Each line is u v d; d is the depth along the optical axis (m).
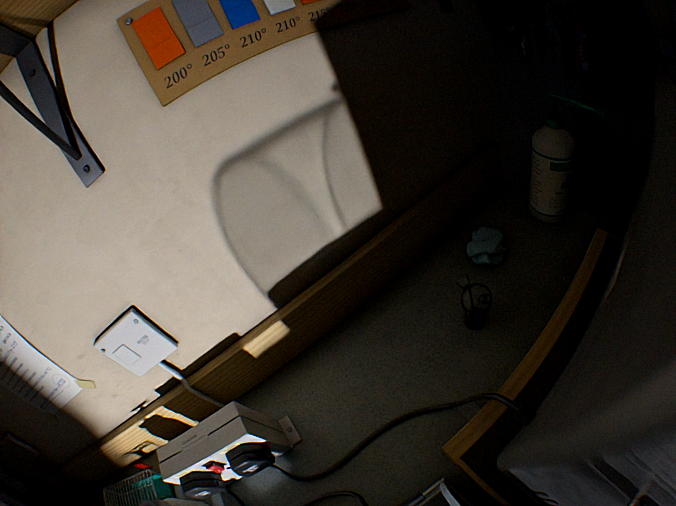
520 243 0.405
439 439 0.259
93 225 0.212
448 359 0.329
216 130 0.247
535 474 0.081
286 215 0.332
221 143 0.255
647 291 0.051
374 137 0.349
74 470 0.253
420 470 0.239
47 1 0.061
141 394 0.317
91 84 0.156
